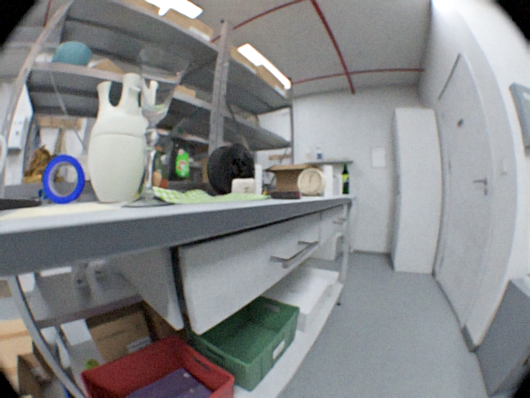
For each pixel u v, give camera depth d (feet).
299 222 1.455
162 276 0.651
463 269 2.948
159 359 1.498
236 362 1.468
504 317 0.927
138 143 1.140
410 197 5.791
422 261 5.558
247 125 3.338
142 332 1.886
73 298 1.229
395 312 3.664
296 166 2.888
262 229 1.018
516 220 1.149
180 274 0.734
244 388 1.524
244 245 0.892
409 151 5.642
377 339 2.885
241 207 0.704
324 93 8.989
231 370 1.575
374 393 1.602
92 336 1.250
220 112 2.722
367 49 4.883
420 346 2.260
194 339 1.857
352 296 4.839
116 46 1.682
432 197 5.287
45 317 0.726
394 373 1.871
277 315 2.690
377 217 8.186
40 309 0.768
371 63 5.708
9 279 0.395
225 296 0.786
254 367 1.517
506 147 1.287
